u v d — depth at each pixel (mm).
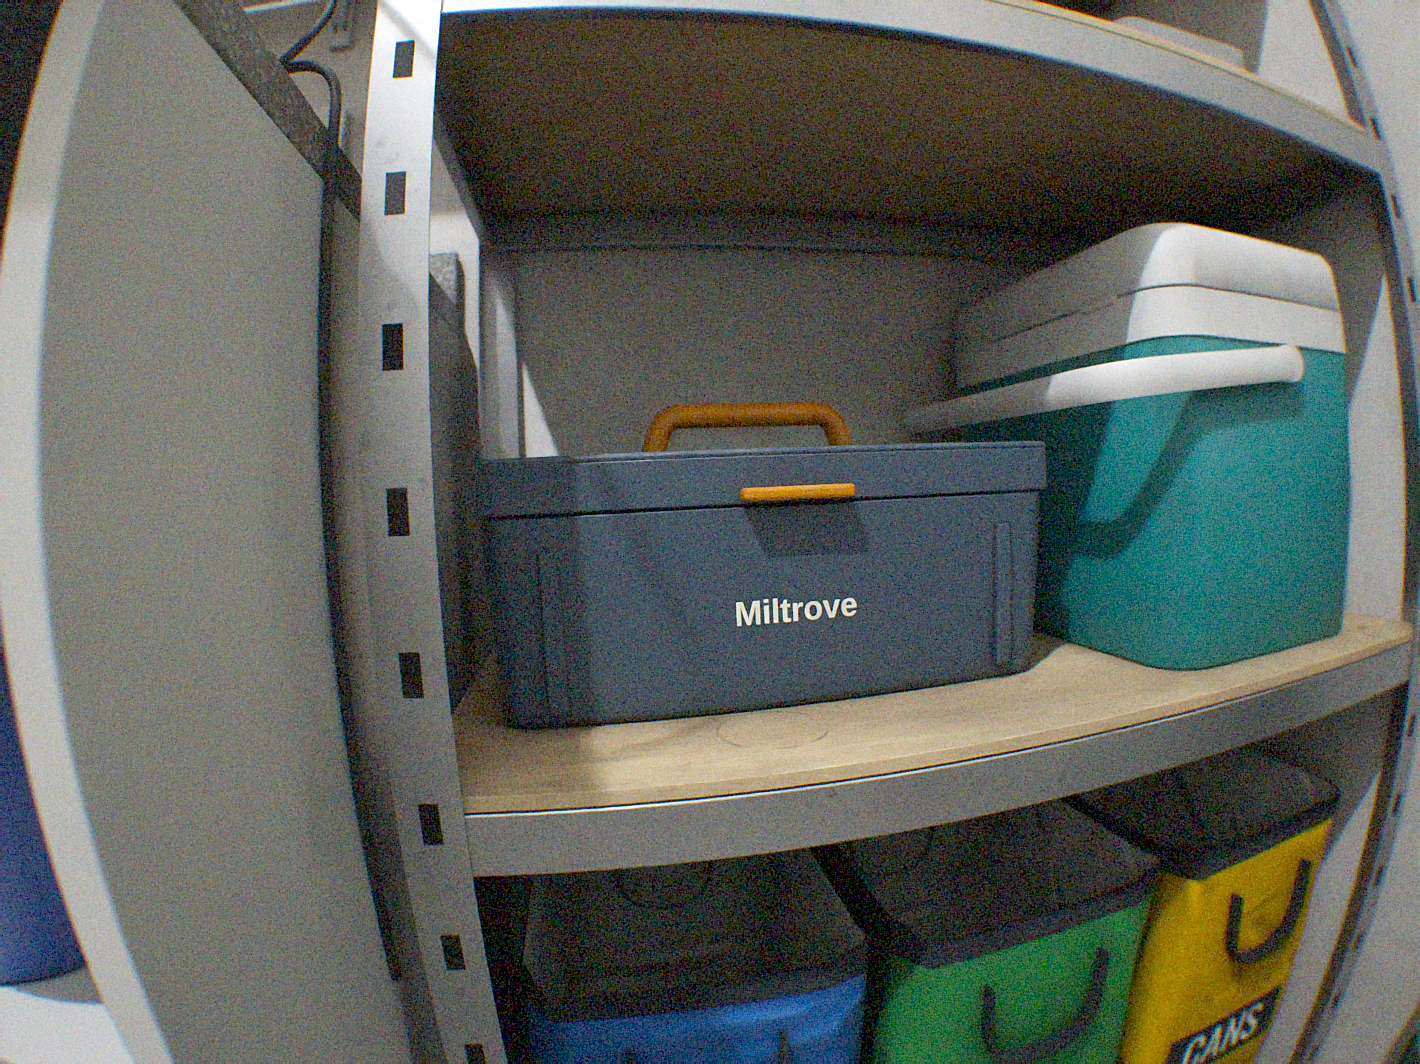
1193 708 378
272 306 262
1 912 166
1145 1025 454
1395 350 452
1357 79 398
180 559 191
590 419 728
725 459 427
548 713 419
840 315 760
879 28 338
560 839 327
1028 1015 421
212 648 206
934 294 775
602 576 418
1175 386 393
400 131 304
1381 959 406
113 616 154
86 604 143
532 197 643
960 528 456
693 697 433
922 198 675
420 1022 359
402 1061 312
